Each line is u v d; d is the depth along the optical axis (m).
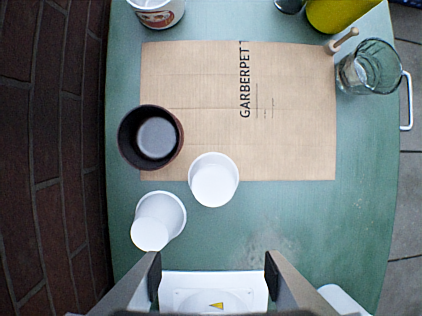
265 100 0.459
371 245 0.483
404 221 1.075
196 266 0.486
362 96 0.461
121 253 0.484
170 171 0.468
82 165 0.459
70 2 0.365
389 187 0.474
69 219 0.404
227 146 0.465
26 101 0.290
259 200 0.476
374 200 0.476
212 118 0.461
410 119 0.471
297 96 0.458
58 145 0.375
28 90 0.292
